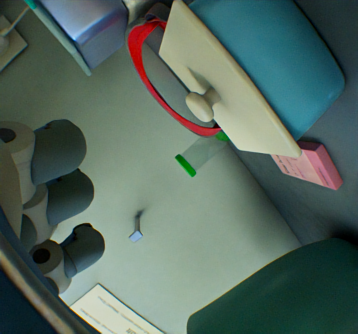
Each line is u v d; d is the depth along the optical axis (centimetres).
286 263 31.0
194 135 48.0
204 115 15.9
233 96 14.6
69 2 20.8
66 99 42.8
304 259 29.5
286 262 31.3
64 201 12.2
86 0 21.1
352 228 27.5
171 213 49.6
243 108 14.7
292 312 23.8
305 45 12.8
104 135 45.0
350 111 15.7
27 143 8.4
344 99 15.5
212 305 33.5
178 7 11.6
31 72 40.8
